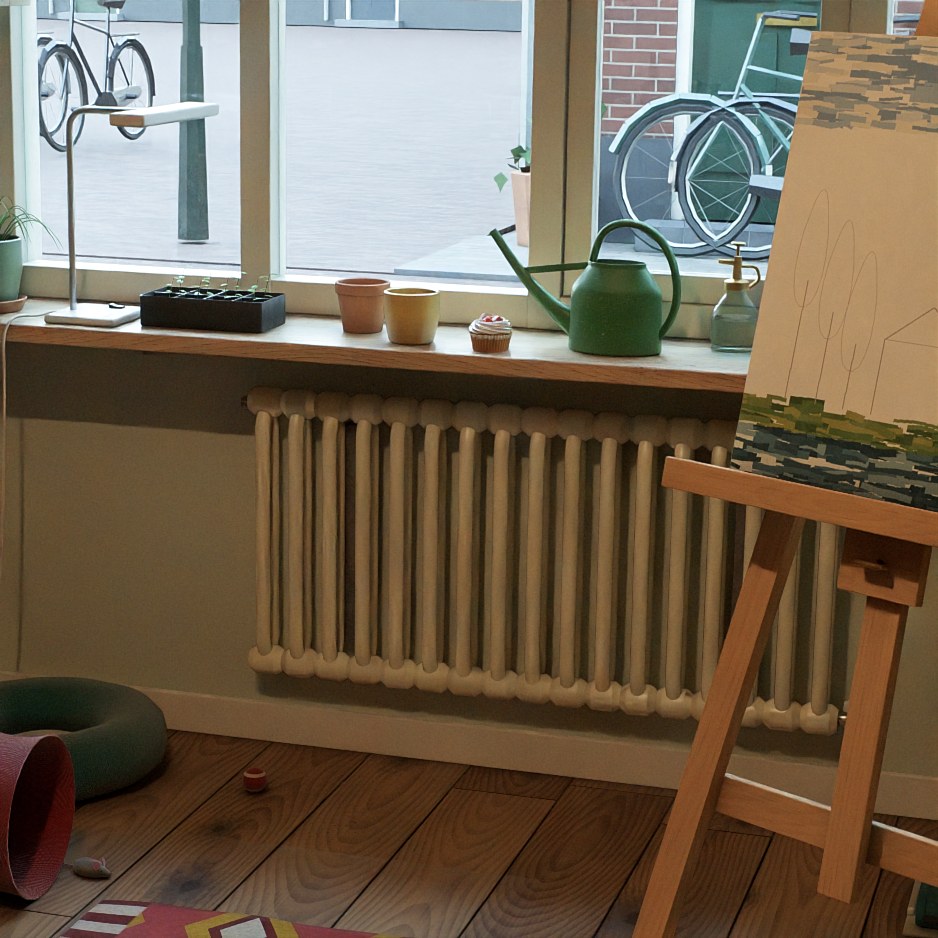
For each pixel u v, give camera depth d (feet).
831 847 8.057
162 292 12.228
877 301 7.902
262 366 12.638
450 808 12.101
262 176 12.443
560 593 12.420
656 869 8.663
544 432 11.967
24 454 13.180
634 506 12.195
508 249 11.664
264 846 11.546
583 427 11.891
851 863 7.997
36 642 13.421
